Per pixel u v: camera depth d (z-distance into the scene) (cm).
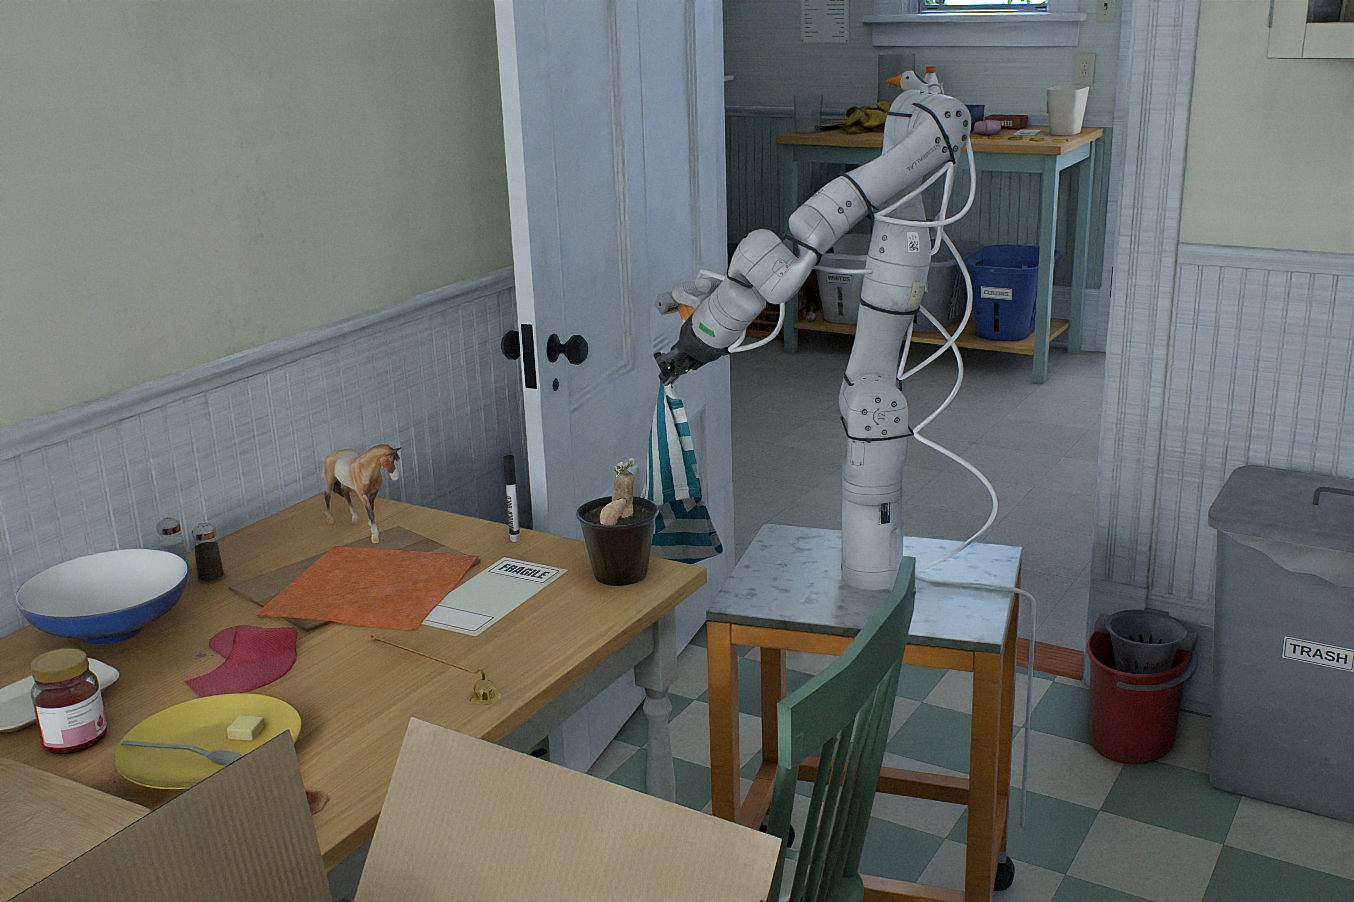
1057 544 394.5
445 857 135.2
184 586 191.3
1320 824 268.0
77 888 114.7
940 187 591.8
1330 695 260.8
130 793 155.2
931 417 212.3
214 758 159.4
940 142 195.5
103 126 198.0
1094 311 572.9
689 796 282.8
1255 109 267.7
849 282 571.7
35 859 141.3
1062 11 543.7
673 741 302.6
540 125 244.0
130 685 178.5
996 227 584.7
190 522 220.8
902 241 202.1
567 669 178.5
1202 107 272.4
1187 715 306.4
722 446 353.2
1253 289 277.3
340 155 237.7
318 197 234.7
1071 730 301.9
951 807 276.4
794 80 611.7
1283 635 261.3
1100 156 554.3
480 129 268.0
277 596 200.4
